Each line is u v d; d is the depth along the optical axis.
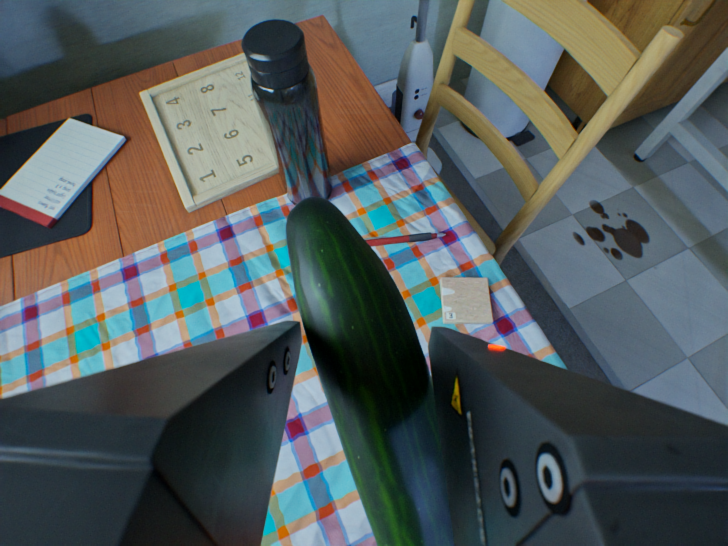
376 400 0.113
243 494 0.073
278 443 0.103
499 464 0.063
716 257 1.319
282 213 0.555
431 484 0.116
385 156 0.594
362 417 0.113
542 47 1.174
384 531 0.116
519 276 1.309
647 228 1.376
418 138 0.981
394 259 0.519
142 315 0.495
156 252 0.534
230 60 0.683
